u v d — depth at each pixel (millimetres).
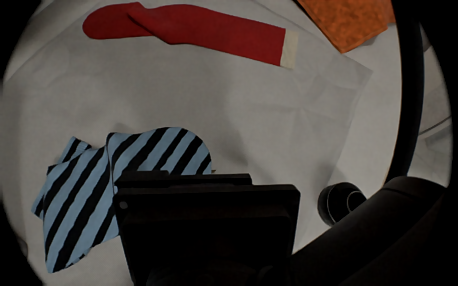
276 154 237
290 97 269
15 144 210
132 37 284
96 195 196
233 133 242
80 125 228
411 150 59
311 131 252
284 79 279
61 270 171
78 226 177
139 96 249
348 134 258
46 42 272
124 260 183
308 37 317
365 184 234
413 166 1292
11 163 202
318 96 274
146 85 256
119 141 203
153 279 72
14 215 182
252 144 239
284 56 292
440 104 701
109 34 280
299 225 209
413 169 1283
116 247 186
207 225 91
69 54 264
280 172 229
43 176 202
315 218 215
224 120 247
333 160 240
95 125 230
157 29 277
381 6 281
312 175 231
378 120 272
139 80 257
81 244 173
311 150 242
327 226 212
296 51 302
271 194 110
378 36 346
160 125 237
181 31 289
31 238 177
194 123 242
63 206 179
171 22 294
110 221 191
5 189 190
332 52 310
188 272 67
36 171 203
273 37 305
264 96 266
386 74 309
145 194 106
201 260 72
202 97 256
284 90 272
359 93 284
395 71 315
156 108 245
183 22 300
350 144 252
